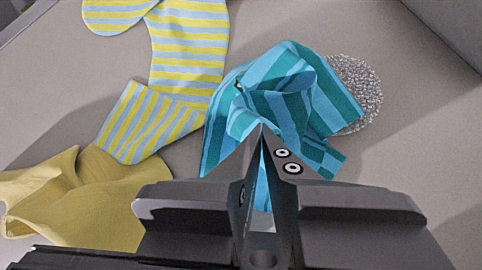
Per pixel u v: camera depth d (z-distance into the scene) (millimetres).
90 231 186
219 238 59
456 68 190
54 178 220
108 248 203
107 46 247
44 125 247
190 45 228
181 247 58
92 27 250
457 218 177
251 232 59
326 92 172
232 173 77
